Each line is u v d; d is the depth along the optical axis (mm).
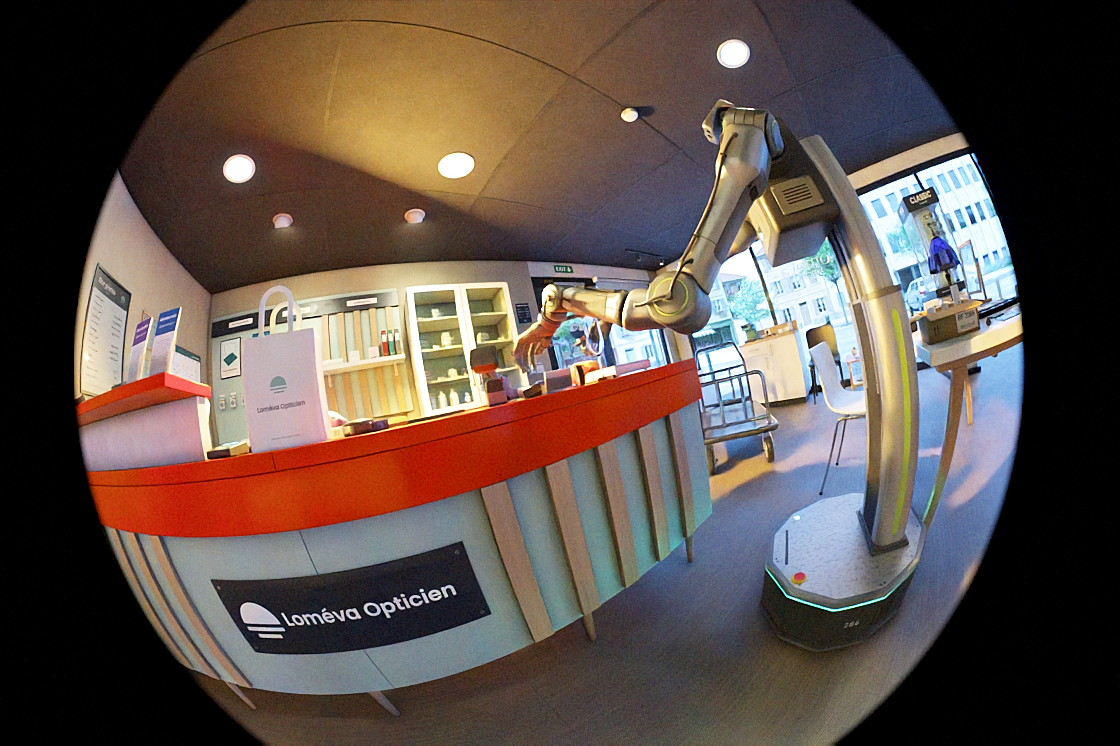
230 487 287
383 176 1448
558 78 1045
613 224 2903
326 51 428
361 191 1491
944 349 212
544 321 759
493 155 1594
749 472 1632
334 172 1213
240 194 870
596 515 711
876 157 1096
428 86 912
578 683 505
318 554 373
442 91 975
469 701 439
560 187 2115
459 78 922
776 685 229
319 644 283
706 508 968
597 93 1178
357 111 878
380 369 2344
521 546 575
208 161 469
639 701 382
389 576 432
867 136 888
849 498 567
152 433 196
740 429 1793
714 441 1840
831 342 2368
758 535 962
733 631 521
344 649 311
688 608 721
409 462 501
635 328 558
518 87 1073
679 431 910
